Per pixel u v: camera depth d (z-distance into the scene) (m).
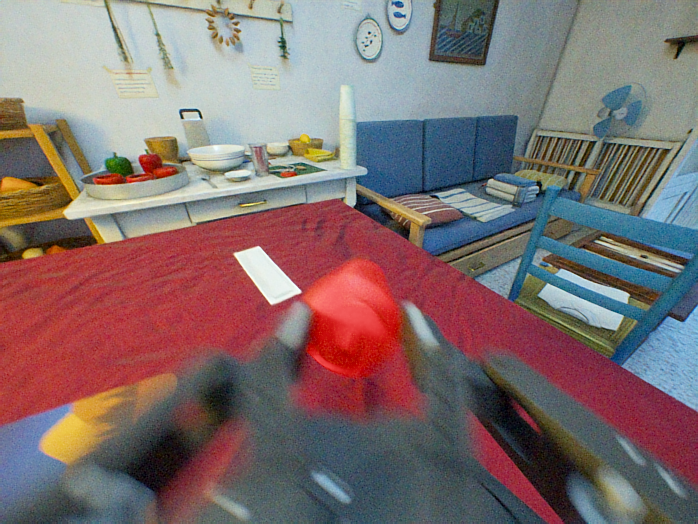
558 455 0.064
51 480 0.052
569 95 2.608
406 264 0.663
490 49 2.105
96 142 1.199
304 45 1.442
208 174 1.153
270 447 0.053
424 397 0.066
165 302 0.538
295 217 0.918
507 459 0.307
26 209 0.997
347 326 0.129
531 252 0.849
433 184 2.137
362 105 1.769
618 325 0.852
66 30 1.018
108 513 0.051
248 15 1.258
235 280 0.603
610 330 0.850
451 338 0.460
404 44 1.726
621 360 0.771
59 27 1.006
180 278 0.609
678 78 2.028
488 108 2.397
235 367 0.092
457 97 2.155
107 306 0.527
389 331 0.139
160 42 1.128
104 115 1.174
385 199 1.509
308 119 1.631
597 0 2.276
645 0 2.061
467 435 0.055
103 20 1.052
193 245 0.743
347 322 0.130
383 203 1.472
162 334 0.466
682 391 1.145
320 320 0.131
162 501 0.067
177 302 0.538
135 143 1.269
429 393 0.067
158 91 1.228
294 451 0.052
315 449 0.059
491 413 0.087
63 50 1.036
